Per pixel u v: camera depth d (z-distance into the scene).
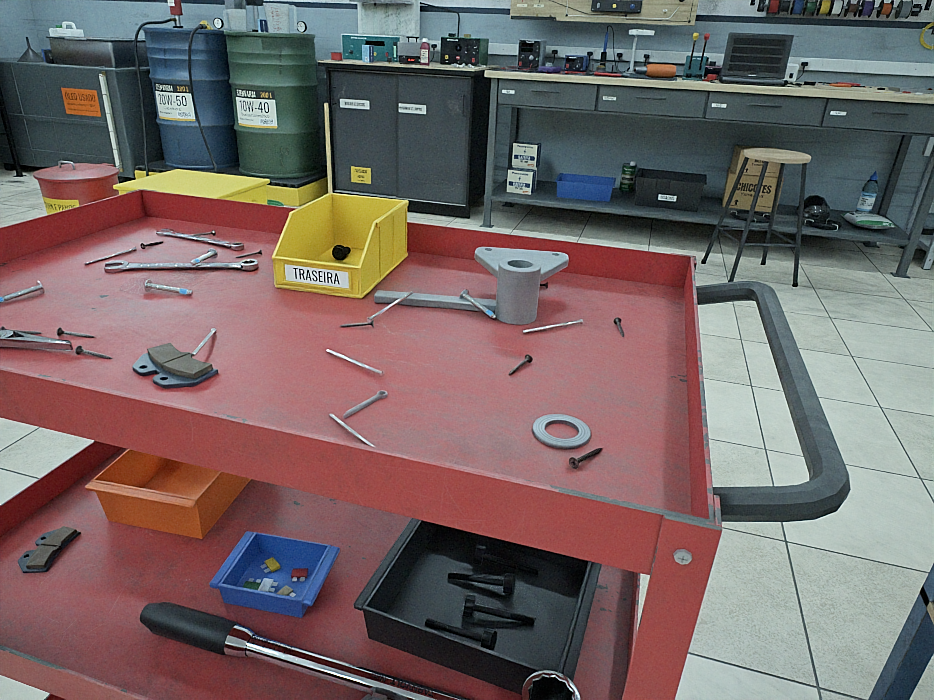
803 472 1.814
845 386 2.288
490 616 0.738
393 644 0.697
